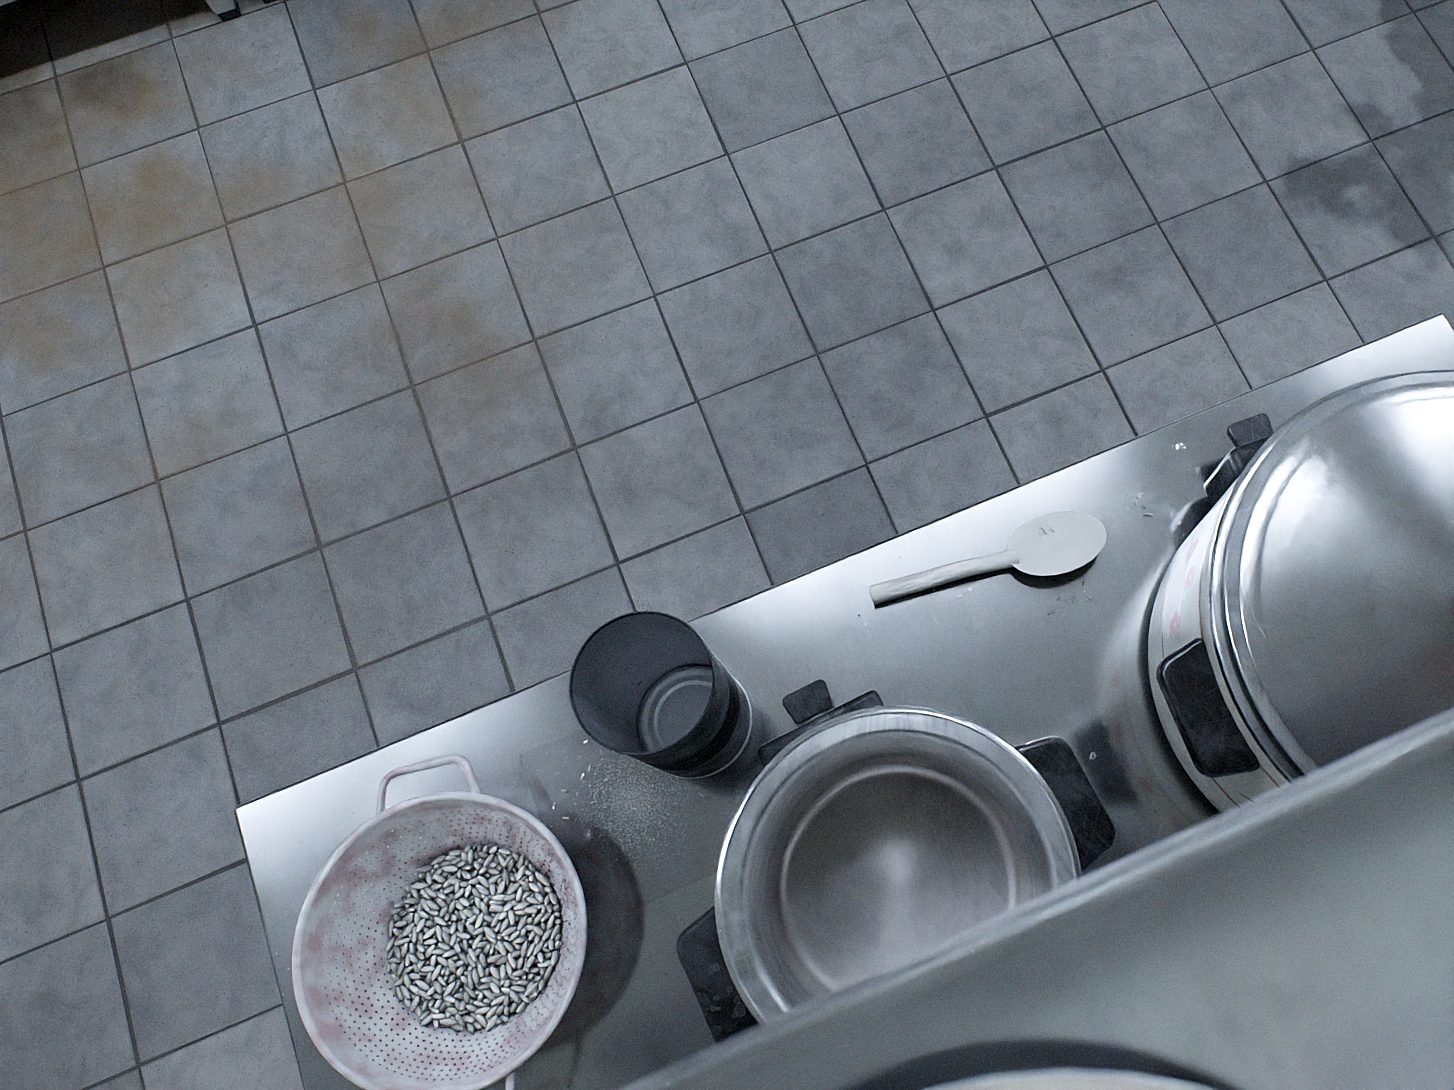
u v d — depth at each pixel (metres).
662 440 1.671
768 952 0.742
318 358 1.710
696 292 1.742
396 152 1.816
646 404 1.689
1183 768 0.940
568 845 0.922
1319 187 1.796
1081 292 1.742
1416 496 0.738
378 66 1.866
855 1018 0.235
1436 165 1.808
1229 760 0.739
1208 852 0.245
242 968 1.459
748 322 1.727
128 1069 1.425
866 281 1.748
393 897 0.884
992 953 0.239
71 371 1.705
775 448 1.667
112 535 1.628
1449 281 1.747
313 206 1.787
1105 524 1.002
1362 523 0.734
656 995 0.889
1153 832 0.925
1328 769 0.261
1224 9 1.897
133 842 1.504
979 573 0.977
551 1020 0.798
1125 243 1.767
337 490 1.649
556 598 1.601
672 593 1.603
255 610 1.597
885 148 1.818
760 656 0.967
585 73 1.861
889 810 0.866
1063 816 0.745
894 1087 0.231
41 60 1.868
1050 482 1.013
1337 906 0.242
